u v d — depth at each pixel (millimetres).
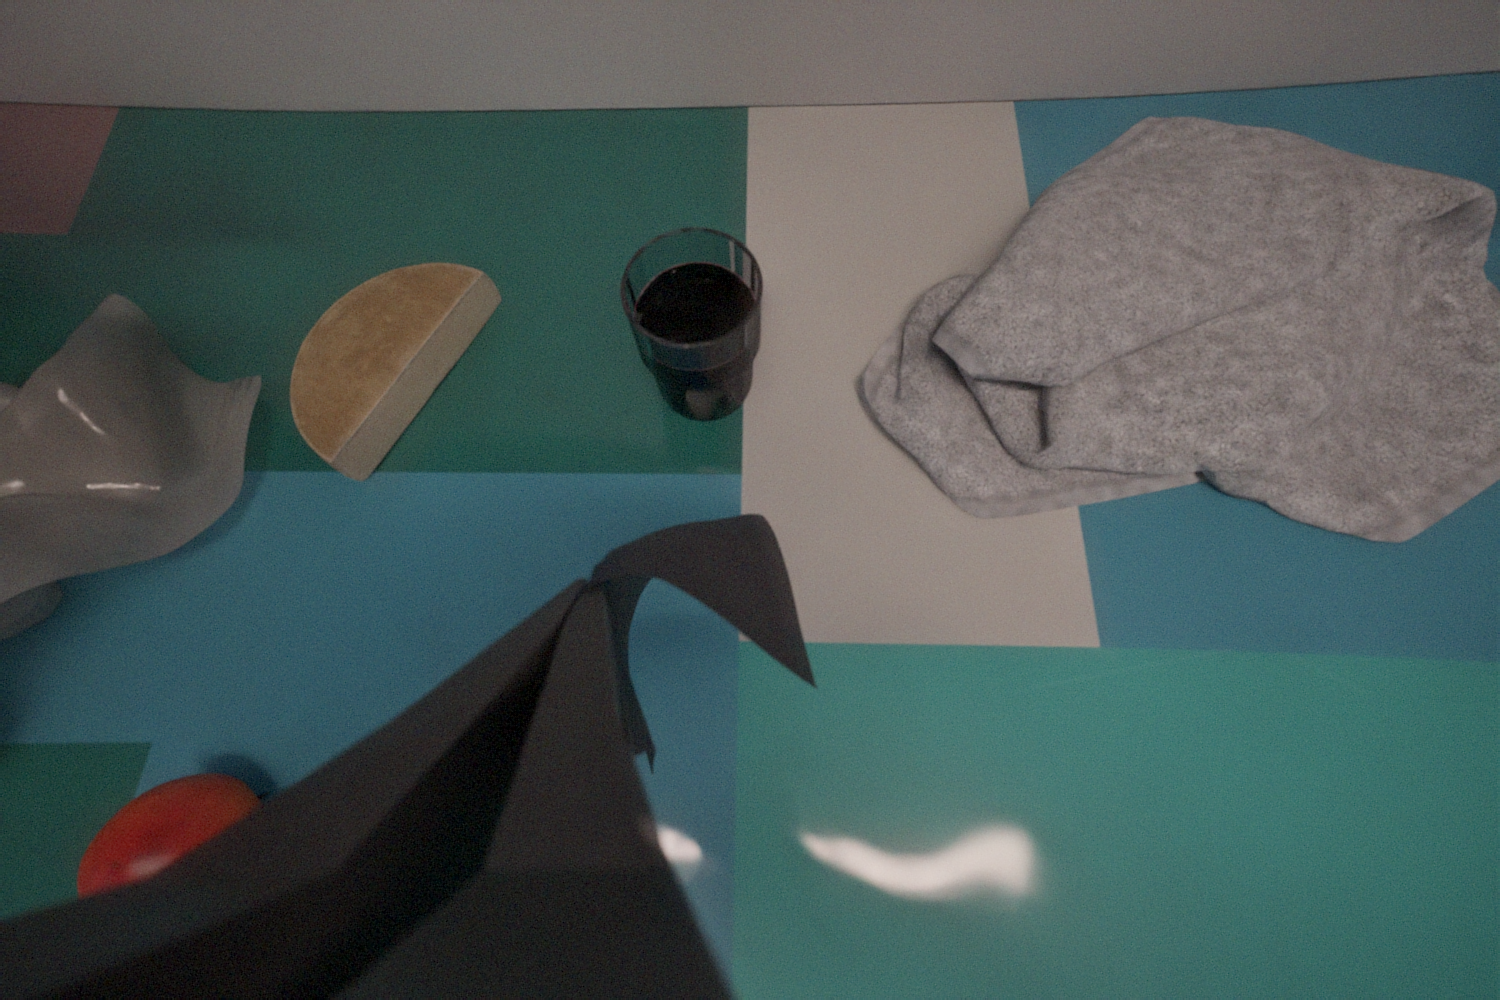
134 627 330
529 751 66
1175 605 312
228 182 424
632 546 123
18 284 403
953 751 295
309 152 430
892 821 287
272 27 390
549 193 411
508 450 353
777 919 276
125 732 314
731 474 343
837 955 271
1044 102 418
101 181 427
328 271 398
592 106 430
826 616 317
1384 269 327
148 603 334
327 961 54
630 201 406
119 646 328
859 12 368
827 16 371
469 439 357
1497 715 292
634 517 338
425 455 355
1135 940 269
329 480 352
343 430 328
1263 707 296
